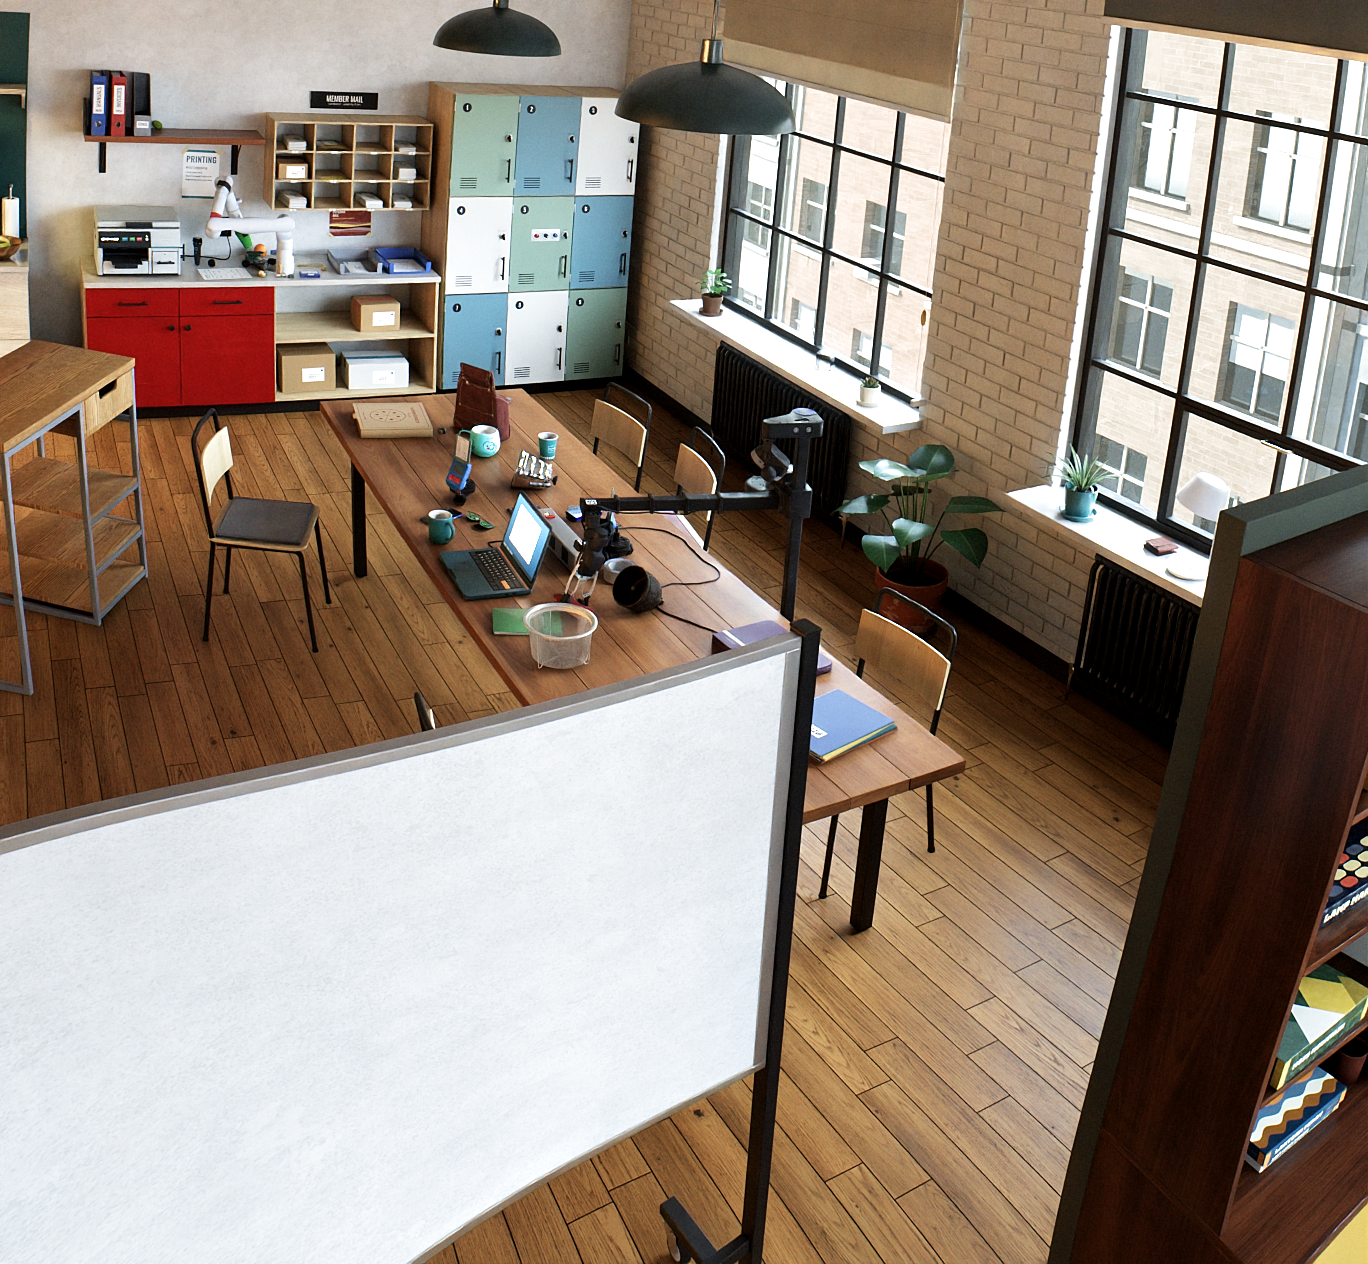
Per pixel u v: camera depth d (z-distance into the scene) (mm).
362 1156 1428
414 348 7627
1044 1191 2478
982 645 5375
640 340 8176
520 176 7547
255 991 1306
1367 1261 2069
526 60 8018
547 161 7640
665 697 1726
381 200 7290
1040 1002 3163
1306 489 2199
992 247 5572
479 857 1529
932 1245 2318
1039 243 5349
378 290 7571
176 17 6681
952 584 5693
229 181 6716
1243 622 2023
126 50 6524
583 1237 2248
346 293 7448
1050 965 3334
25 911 1116
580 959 1664
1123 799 4262
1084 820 4119
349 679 4370
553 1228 2258
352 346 7503
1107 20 5038
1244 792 1985
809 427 3998
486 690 4497
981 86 5669
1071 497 4899
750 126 3303
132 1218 1231
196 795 1245
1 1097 1121
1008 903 3629
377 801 1417
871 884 3420
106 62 6461
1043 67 5367
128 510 5271
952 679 5061
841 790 3089
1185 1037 2017
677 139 7858
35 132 6247
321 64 7236
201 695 4021
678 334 7777
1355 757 1822
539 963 1612
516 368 7668
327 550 5354
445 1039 1507
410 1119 1476
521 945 1587
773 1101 1991
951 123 5770
